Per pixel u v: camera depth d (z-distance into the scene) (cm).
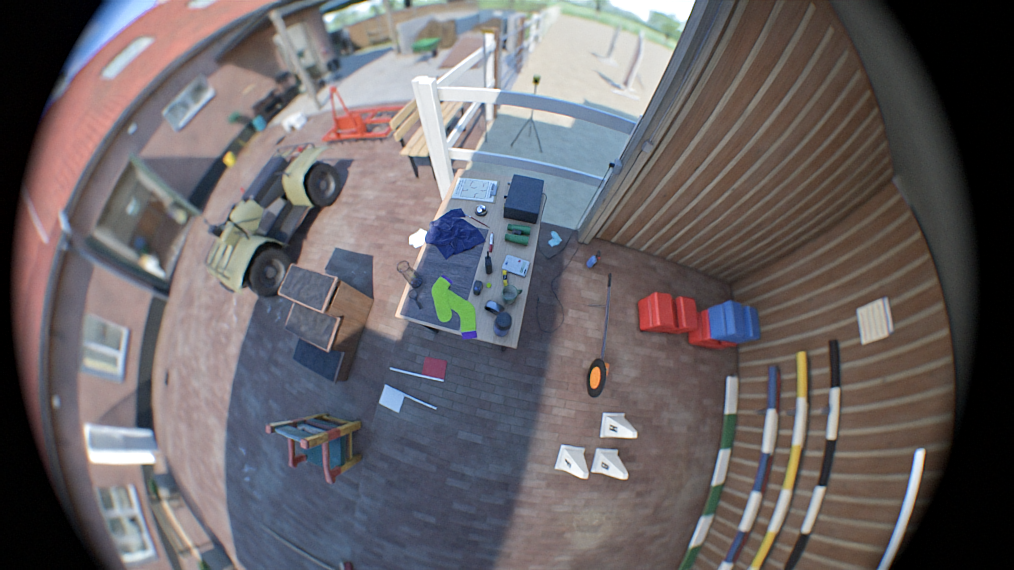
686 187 124.8
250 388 149.6
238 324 174.2
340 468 111.6
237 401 141.2
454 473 141.1
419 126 293.7
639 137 101.2
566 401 163.1
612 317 188.7
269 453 127.2
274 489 111.8
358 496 126.1
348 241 214.2
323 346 135.9
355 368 168.2
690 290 199.9
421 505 128.7
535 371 171.9
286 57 406.2
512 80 371.3
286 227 187.9
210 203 267.2
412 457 144.3
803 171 52.6
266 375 157.5
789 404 83.2
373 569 93.8
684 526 105.5
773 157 64.6
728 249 158.2
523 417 158.7
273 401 148.9
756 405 123.2
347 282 196.9
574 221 226.2
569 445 149.9
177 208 254.7
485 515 127.6
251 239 142.7
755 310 129.4
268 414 143.0
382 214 227.0
